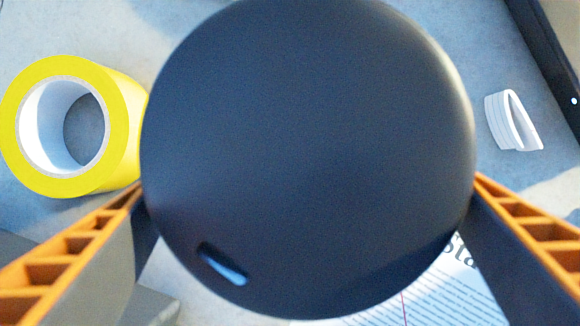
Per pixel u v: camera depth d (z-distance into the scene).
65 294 0.072
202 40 0.093
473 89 0.321
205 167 0.094
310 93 0.091
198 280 0.098
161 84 0.095
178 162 0.095
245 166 0.093
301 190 0.093
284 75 0.091
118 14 0.358
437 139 0.090
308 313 0.096
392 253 0.092
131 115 0.309
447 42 0.323
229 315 0.349
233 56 0.092
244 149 0.093
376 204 0.091
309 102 0.091
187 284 0.353
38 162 0.318
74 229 0.091
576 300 0.063
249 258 0.095
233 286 0.096
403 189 0.091
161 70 0.095
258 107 0.092
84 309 0.077
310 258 0.094
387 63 0.089
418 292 0.327
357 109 0.090
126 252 0.096
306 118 0.091
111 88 0.306
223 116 0.093
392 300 0.330
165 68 0.095
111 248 0.089
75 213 0.365
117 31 0.358
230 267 0.112
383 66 0.089
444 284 0.324
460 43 0.322
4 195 0.374
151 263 0.357
